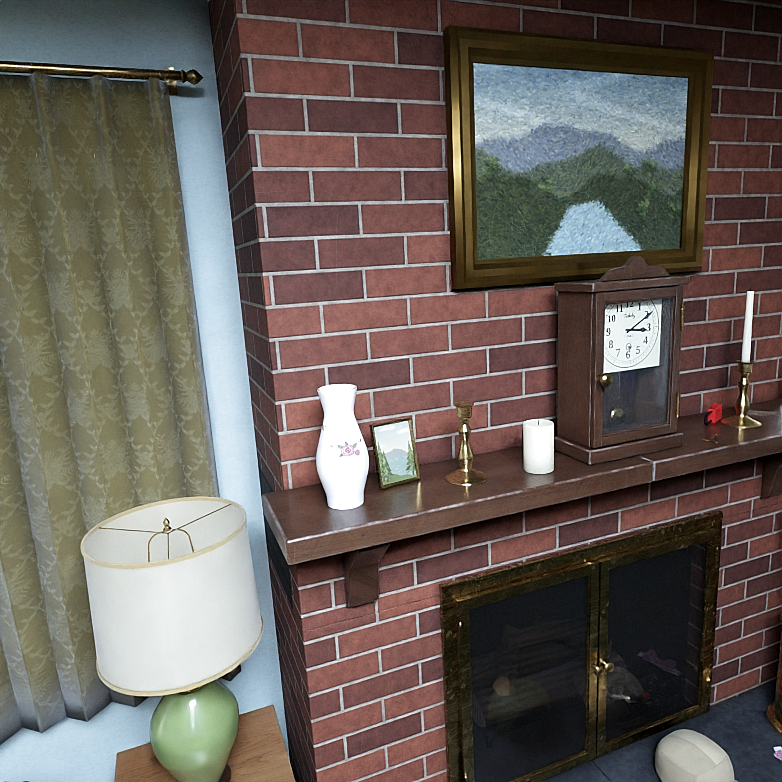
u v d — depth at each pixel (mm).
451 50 1252
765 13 1575
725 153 1611
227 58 1281
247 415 1658
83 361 1387
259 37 1144
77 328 1372
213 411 1622
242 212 1364
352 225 1275
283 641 1670
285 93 1179
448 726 1523
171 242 1417
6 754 1587
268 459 1486
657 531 1672
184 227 1431
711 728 1837
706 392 1747
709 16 1512
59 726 1624
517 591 1506
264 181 1194
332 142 1228
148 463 1494
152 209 1412
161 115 1356
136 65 1412
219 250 1554
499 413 1497
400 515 1153
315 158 1222
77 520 1480
